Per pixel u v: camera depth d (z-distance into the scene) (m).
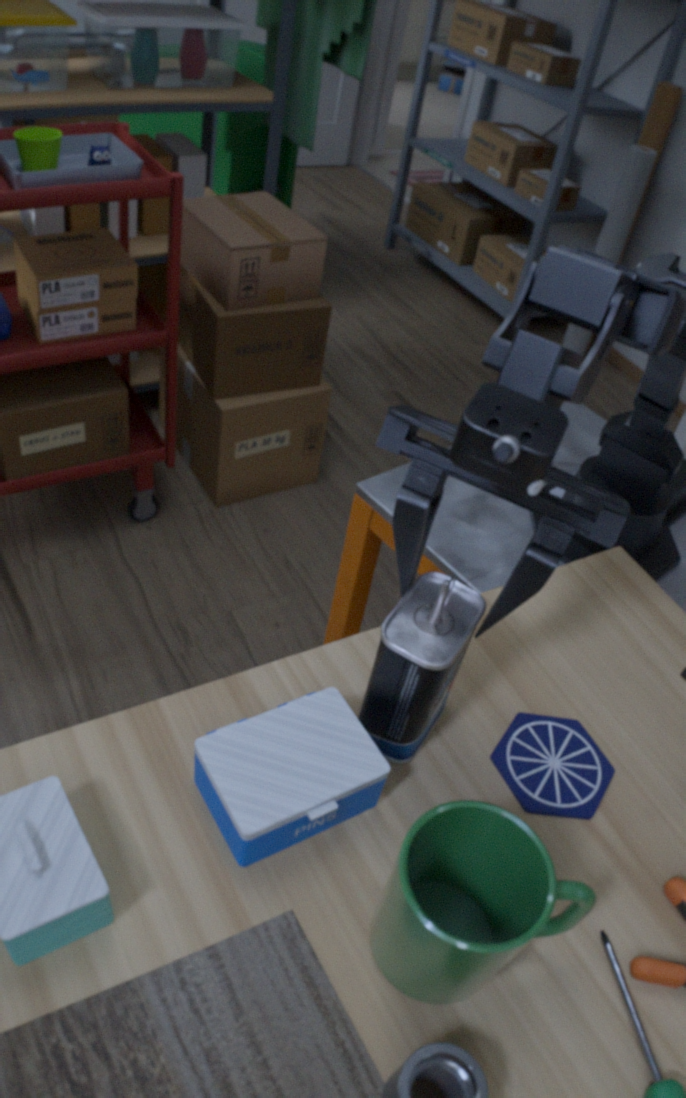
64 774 0.493
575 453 1.182
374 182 4.076
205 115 2.175
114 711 1.576
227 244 1.637
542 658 0.625
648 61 2.452
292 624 1.810
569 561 0.991
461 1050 0.373
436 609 0.482
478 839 0.435
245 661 1.716
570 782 0.541
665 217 2.590
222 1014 0.406
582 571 0.706
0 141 1.408
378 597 1.910
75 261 1.539
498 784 0.537
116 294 1.582
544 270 0.430
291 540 2.005
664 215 2.591
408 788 0.525
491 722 0.574
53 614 1.725
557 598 0.676
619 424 0.928
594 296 0.419
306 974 0.428
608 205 2.788
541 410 0.382
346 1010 0.418
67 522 1.933
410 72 6.156
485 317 3.078
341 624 1.210
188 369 1.956
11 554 1.830
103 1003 0.400
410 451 0.469
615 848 0.513
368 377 2.613
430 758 0.544
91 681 1.618
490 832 0.426
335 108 3.947
